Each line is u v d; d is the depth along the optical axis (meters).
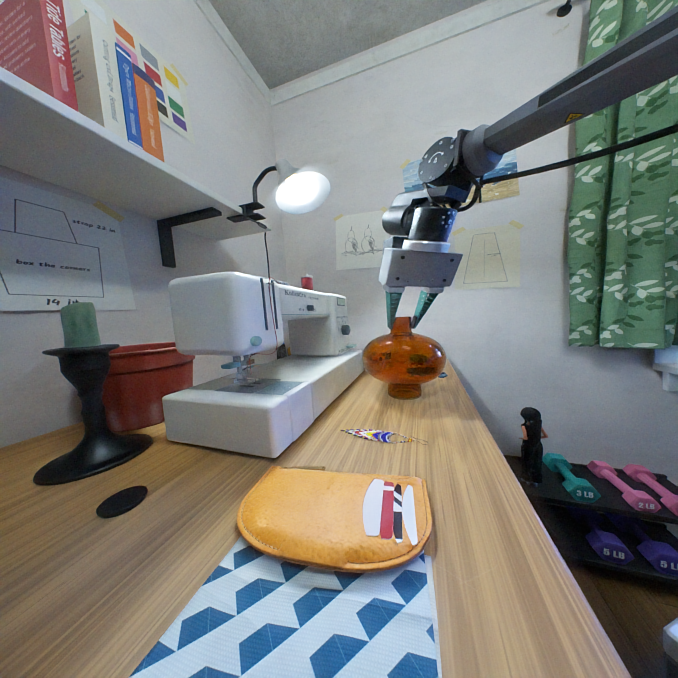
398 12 0.750
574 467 0.707
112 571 0.145
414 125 0.825
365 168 0.890
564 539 0.636
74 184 0.381
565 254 0.725
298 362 0.478
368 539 0.144
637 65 0.153
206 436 0.273
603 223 0.666
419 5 0.736
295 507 0.173
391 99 0.841
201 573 0.141
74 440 0.317
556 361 0.756
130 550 0.158
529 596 0.123
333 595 0.126
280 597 0.127
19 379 0.337
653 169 0.572
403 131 0.838
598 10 0.584
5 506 0.203
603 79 0.165
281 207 0.491
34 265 0.354
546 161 0.720
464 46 0.760
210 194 0.437
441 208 0.288
